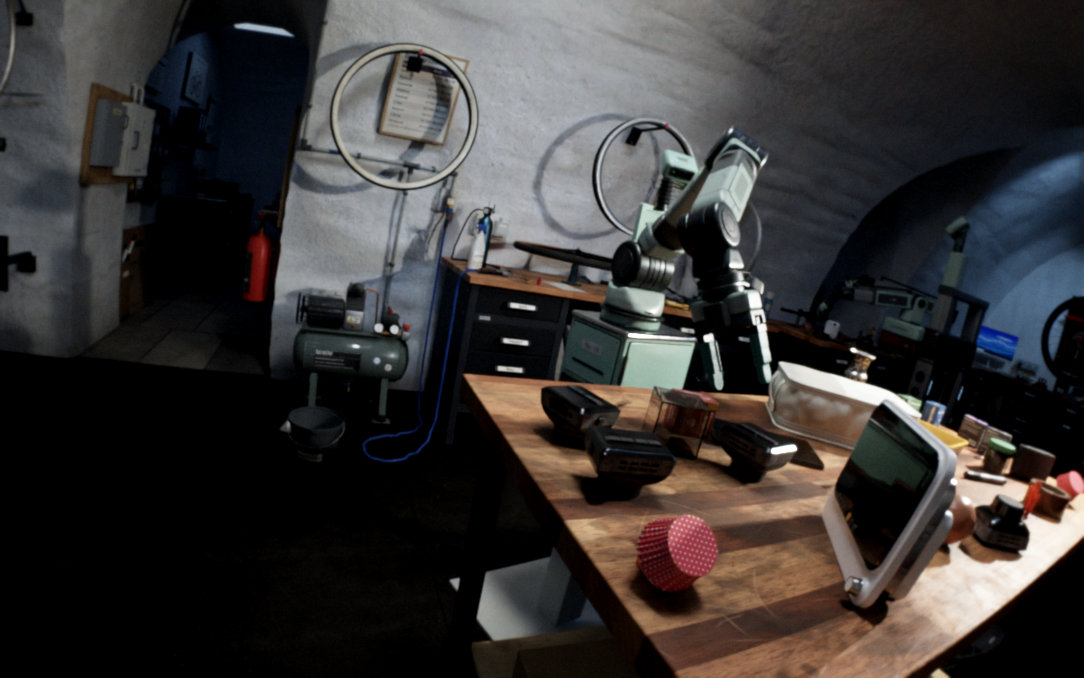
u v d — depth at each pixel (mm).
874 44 2364
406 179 2672
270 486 1796
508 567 1677
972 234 4154
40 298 2115
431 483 2129
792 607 433
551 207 3016
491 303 2380
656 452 579
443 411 2579
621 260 1220
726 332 2964
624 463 568
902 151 3186
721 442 737
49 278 2118
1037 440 4341
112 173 2403
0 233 1917
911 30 2215
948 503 409
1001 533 591
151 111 2593
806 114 2887
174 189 4324
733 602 432
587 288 2789
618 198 3102
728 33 2377
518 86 2503
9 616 835
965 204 3853
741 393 3312
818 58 2503
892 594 439
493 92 2499
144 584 1142
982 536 605
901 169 3356
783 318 4099
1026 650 1465
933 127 2963
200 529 1443
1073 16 1674
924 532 420
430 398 2887
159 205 3985
